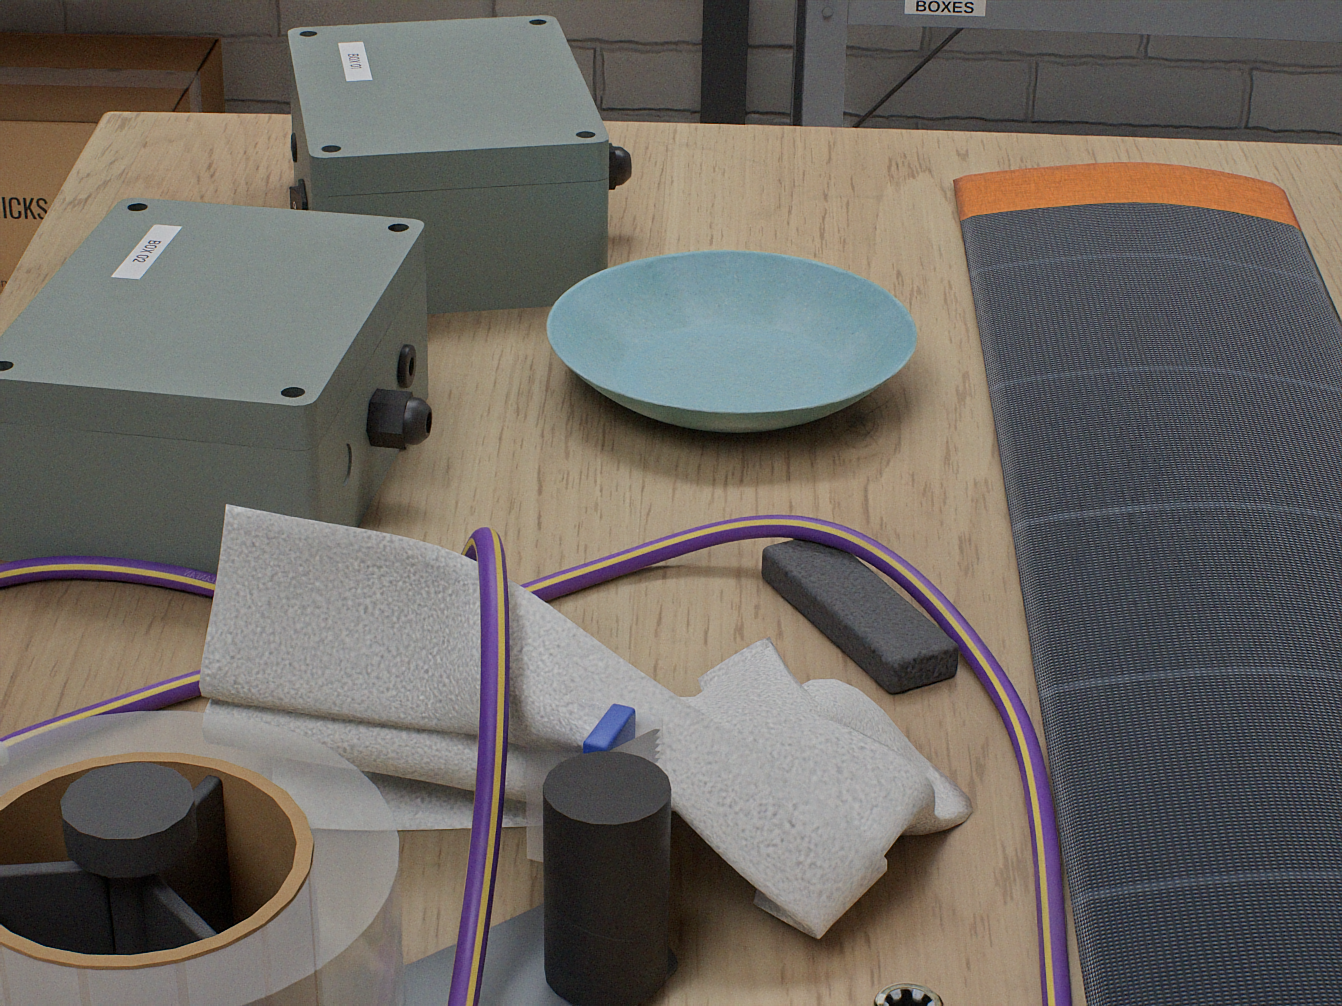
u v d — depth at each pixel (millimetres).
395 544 657
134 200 866
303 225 850
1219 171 1031
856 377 883
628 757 608
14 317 928
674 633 758
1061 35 2818
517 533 805
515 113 935
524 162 912
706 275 927
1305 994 605
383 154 901
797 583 764
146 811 563
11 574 770
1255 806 668
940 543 804
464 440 854
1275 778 677
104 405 754
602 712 630
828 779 643
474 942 603
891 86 2853
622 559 779
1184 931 629
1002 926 647
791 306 920
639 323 912
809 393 878
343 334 782
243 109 2888
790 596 770
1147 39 2817
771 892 625
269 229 847
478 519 812
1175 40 2817
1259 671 720
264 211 859
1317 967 612
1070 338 901
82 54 2694
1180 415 848
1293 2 2360
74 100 2583
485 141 912
